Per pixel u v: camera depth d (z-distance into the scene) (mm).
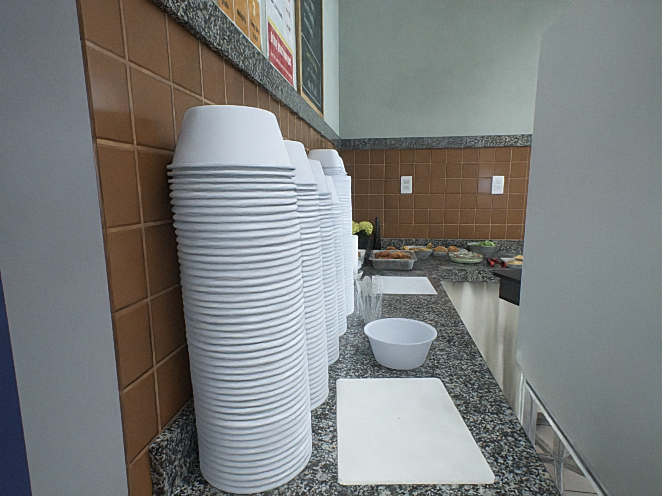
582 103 801
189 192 524
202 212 518
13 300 504
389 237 2803
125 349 508
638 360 607
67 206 472
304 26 1530
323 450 684
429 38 2561
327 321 984
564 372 858
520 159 2604
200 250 534
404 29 2572
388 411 793
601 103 728
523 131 2580
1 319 511
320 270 803
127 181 507
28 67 450
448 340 1168
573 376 816
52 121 457
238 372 556
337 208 1155
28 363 517
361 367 996
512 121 2578
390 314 1408
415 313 1418
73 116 452
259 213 532
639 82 619
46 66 447
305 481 613
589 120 771
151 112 556
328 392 866
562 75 899
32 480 547
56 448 533
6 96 459
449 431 728
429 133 2657
